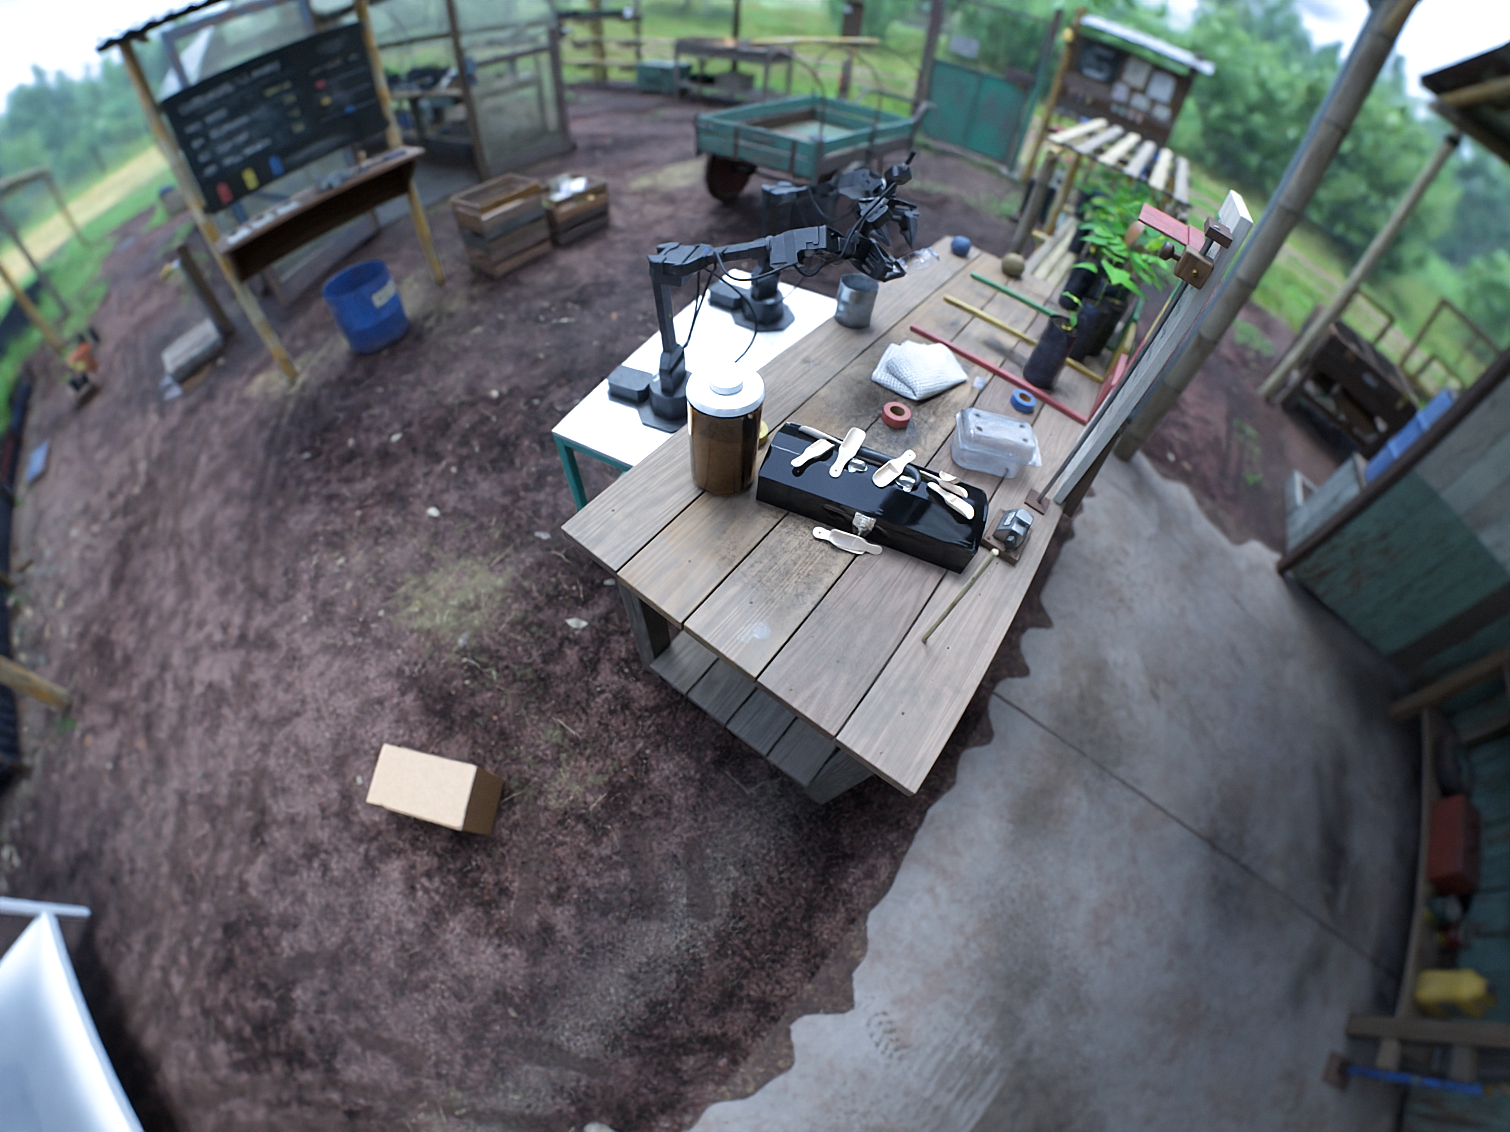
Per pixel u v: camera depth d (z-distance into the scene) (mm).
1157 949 1161
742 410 819
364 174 1870
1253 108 6556
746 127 2641
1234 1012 994
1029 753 1530
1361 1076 711
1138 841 1359
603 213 3248
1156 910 1230
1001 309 1465
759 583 911
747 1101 993
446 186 3913
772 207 1305
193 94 1112
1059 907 1266
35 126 18178
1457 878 818
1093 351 1357
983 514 892
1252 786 1427
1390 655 1622
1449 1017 612
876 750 764
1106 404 796
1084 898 1275
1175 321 660
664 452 1062
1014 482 1068
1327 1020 883
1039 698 1631
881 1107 976
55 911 766
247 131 1420
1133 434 2152
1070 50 3282
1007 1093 970
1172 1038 989
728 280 1775
